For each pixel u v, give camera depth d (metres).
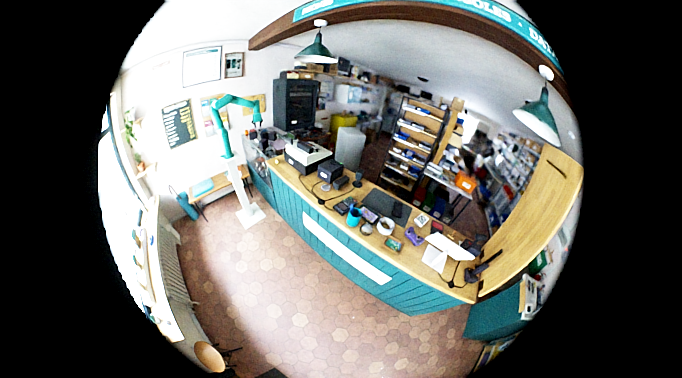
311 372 0.336
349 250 0.948
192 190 1.275
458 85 1.808
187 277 0.691
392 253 0.713
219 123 0.963
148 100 0.421
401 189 2.492
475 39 0.392
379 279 0.863
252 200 1.990
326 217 0.959
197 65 0.801
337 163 1.224
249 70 1.415
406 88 4.809
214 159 1.585
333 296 1.109
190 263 0.854
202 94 1.066
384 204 1.051
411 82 3.878
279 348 0.515
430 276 0.577
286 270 1.265
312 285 1.181
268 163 1.284
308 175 1.225
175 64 0.541
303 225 1.340
